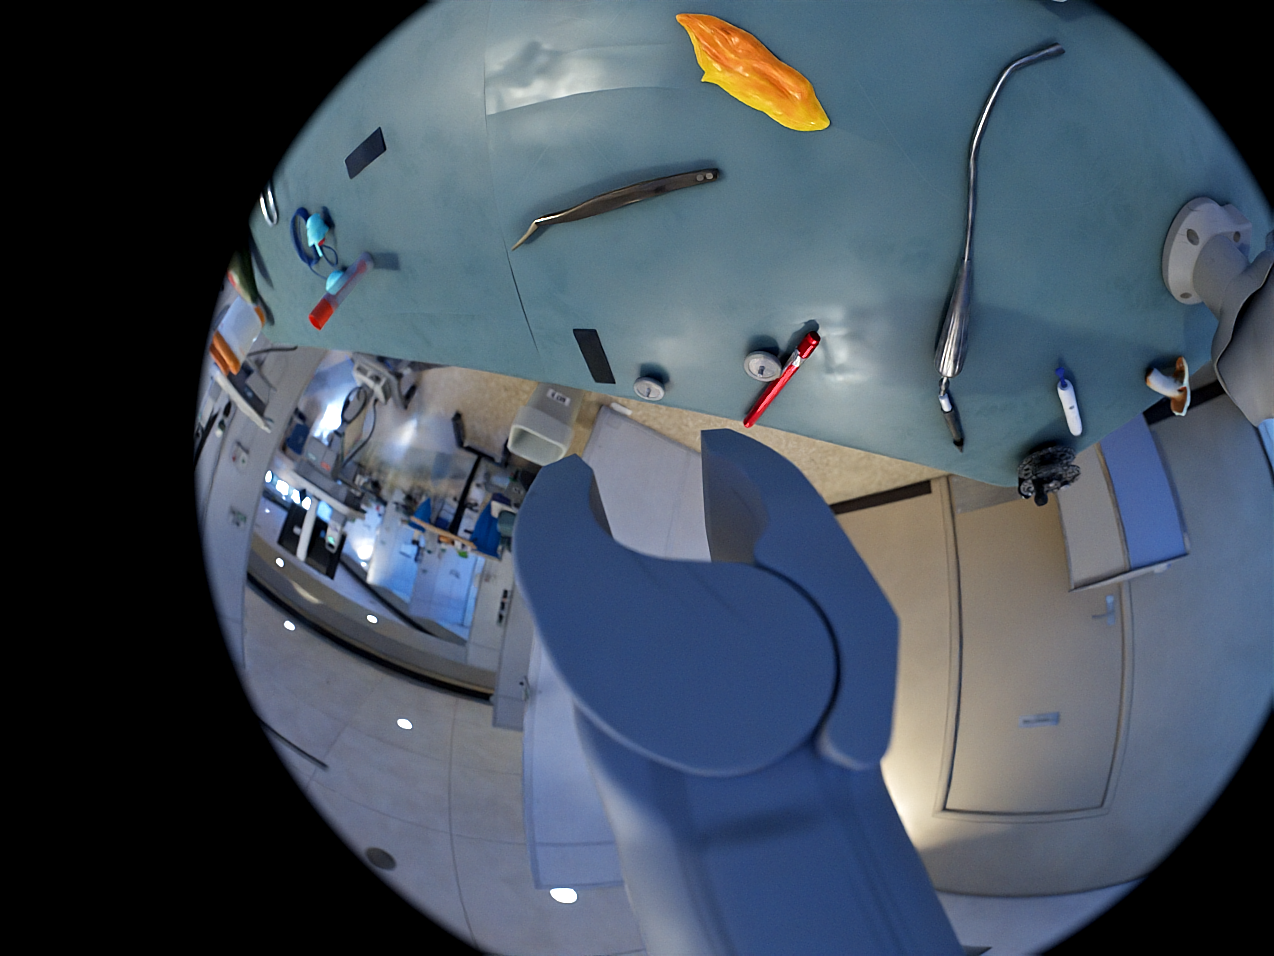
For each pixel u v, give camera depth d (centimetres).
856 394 31.2
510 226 16.1
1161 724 40.1
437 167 9.7
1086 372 22.2
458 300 21.5
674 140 12.6
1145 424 82.5
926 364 26.4
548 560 6.3
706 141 12.7
